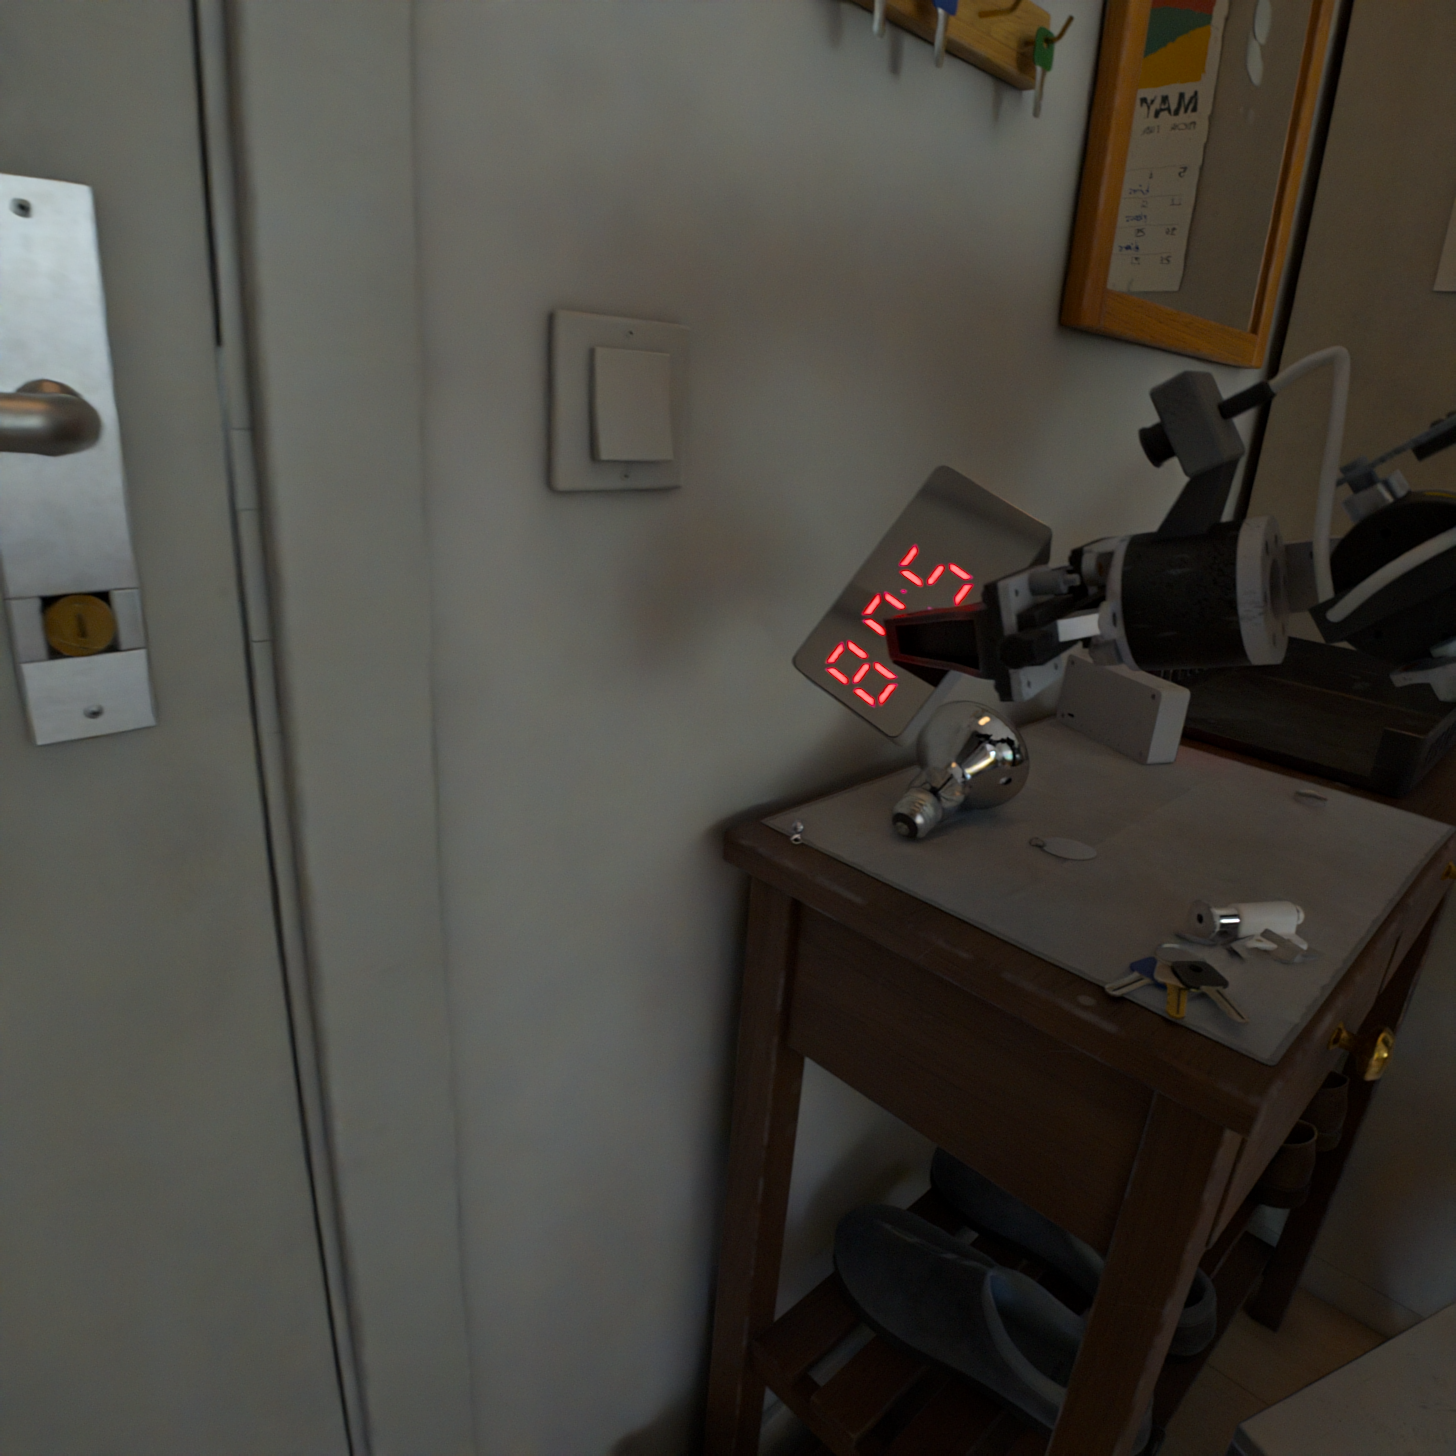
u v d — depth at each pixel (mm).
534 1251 619
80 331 309
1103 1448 499
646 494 503
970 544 427
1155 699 743
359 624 399
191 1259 444
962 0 536
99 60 295
